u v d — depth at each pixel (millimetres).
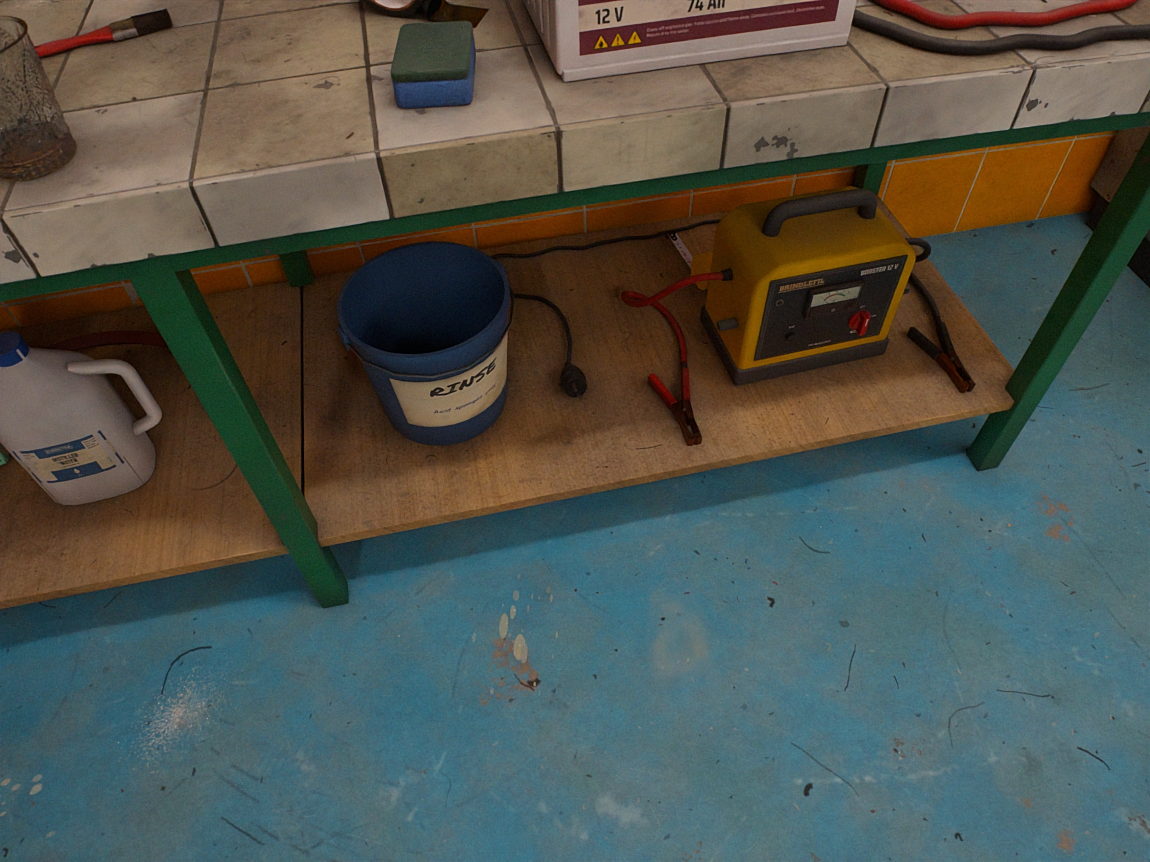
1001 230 1722
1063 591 1175
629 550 1240
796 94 672
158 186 610
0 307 1342
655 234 1452
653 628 1157
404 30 695
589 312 1335
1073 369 1458
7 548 1068
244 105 683
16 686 1118
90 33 769
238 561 1065
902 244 1086
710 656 1128
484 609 1182
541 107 665
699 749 1046
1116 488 1288
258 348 1301
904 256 1095
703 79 690
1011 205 1692
